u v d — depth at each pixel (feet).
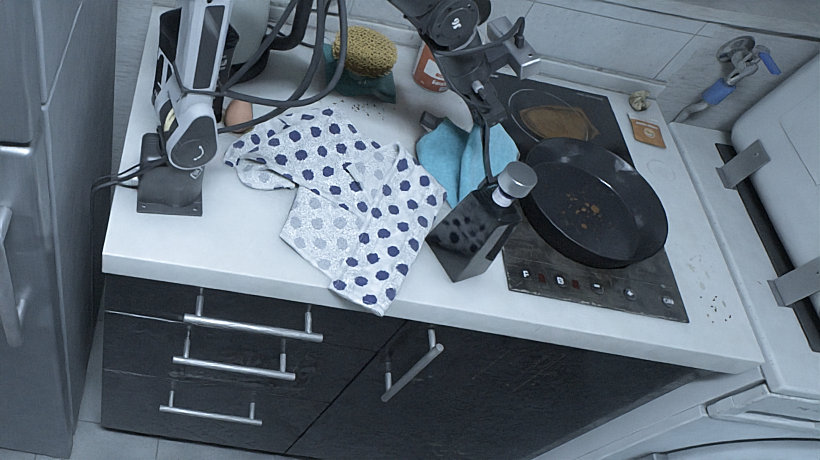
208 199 2.826
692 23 2.938
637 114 3.269
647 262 2.730
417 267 2.686
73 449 5.206
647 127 3.187
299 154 2.804
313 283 2.630
